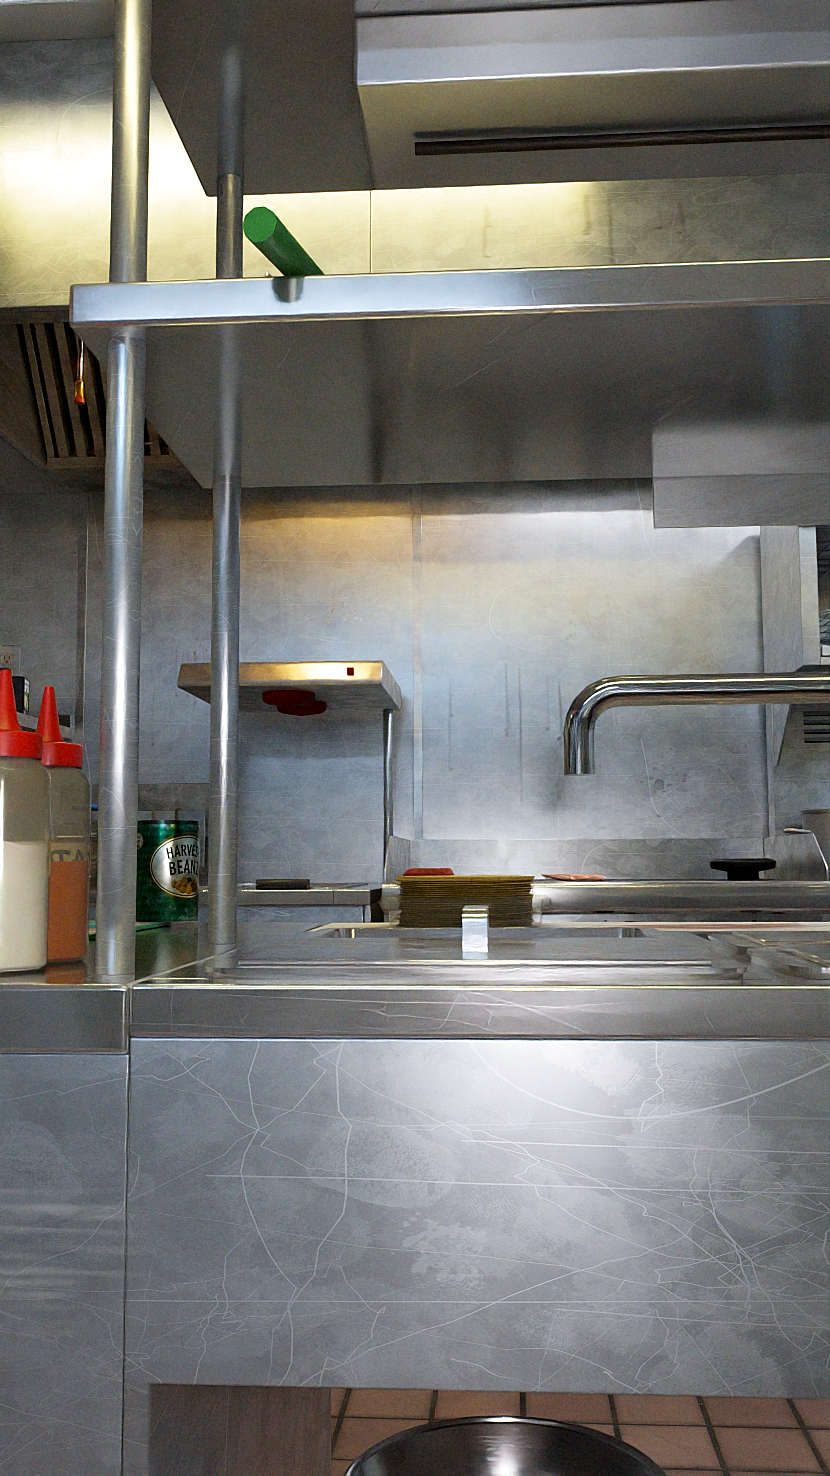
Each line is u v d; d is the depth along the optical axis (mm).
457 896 1301
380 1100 717
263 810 3368
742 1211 698
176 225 2328
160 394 935
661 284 792
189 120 1074
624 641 3347
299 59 993
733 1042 707
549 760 3330
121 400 827
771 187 2259
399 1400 2312
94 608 3453
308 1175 716
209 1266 714
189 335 830
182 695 3413
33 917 806
